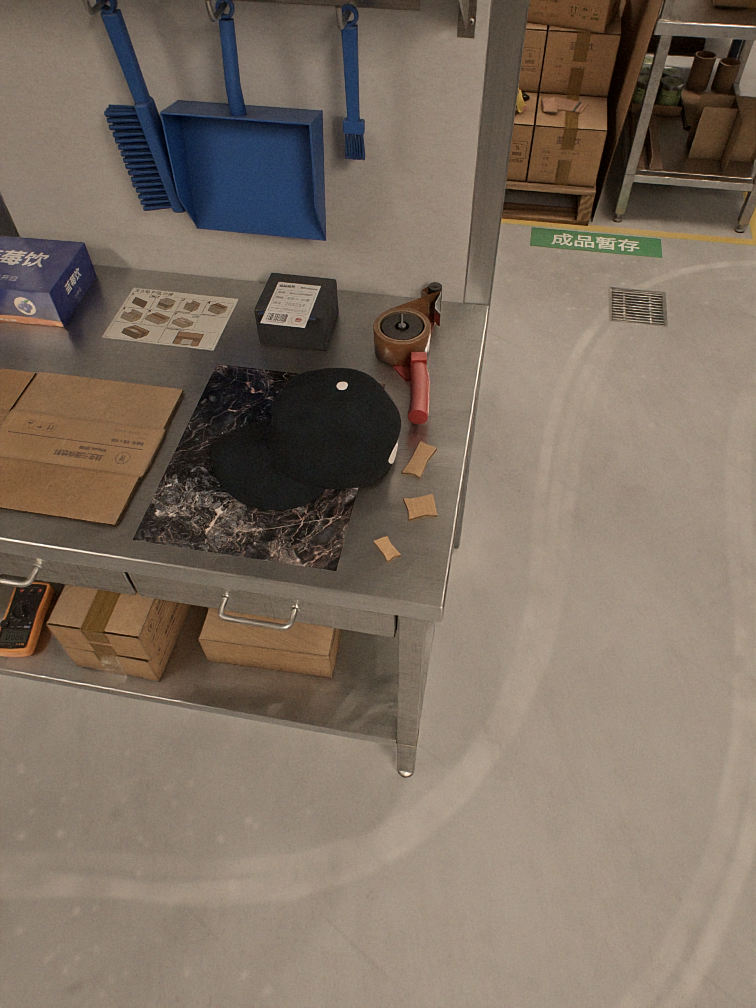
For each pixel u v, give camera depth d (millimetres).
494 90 1070
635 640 1816
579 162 2774
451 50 1040
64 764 1649
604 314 2596
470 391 1220
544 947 1419
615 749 1652
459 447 1143
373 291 1386
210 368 1264
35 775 1635
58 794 1609
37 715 1721
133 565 1035
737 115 2698
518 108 2728
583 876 1494
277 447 1050
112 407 1199
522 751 1652
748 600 1881
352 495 1087
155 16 1078
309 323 1241
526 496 2099
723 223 2935
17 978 1401
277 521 1059
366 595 983
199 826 1564
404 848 1531
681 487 2111
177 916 1461
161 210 1334
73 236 1416
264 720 1515
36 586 1660
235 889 1489
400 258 1319
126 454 1135
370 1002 1369
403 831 1552
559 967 1398
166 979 1396
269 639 1495
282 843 1541
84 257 1379
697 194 3070
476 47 1031
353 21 969
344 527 1051
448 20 1012
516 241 2880
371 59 1069
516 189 2875
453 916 1453
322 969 1402
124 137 1166
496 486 2123
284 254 1359
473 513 2065
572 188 2843
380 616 1079
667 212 2990
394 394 1218
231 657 1545
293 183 1186
